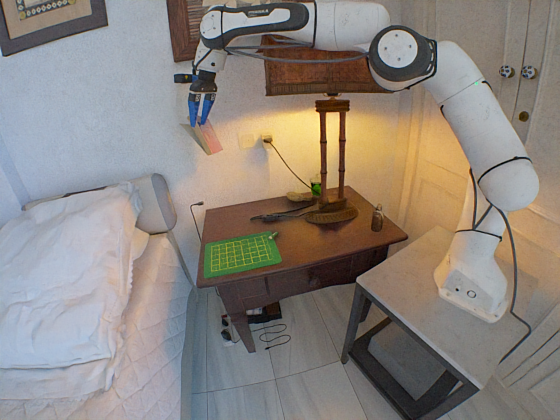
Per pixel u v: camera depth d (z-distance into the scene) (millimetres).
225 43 428
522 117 478
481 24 509
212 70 556
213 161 952
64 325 367
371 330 841
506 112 530
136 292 598
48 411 273
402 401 572
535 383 462
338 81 572
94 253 485
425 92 846
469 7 522
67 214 536
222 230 840
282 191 1100
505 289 411
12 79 545
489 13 470
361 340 806
